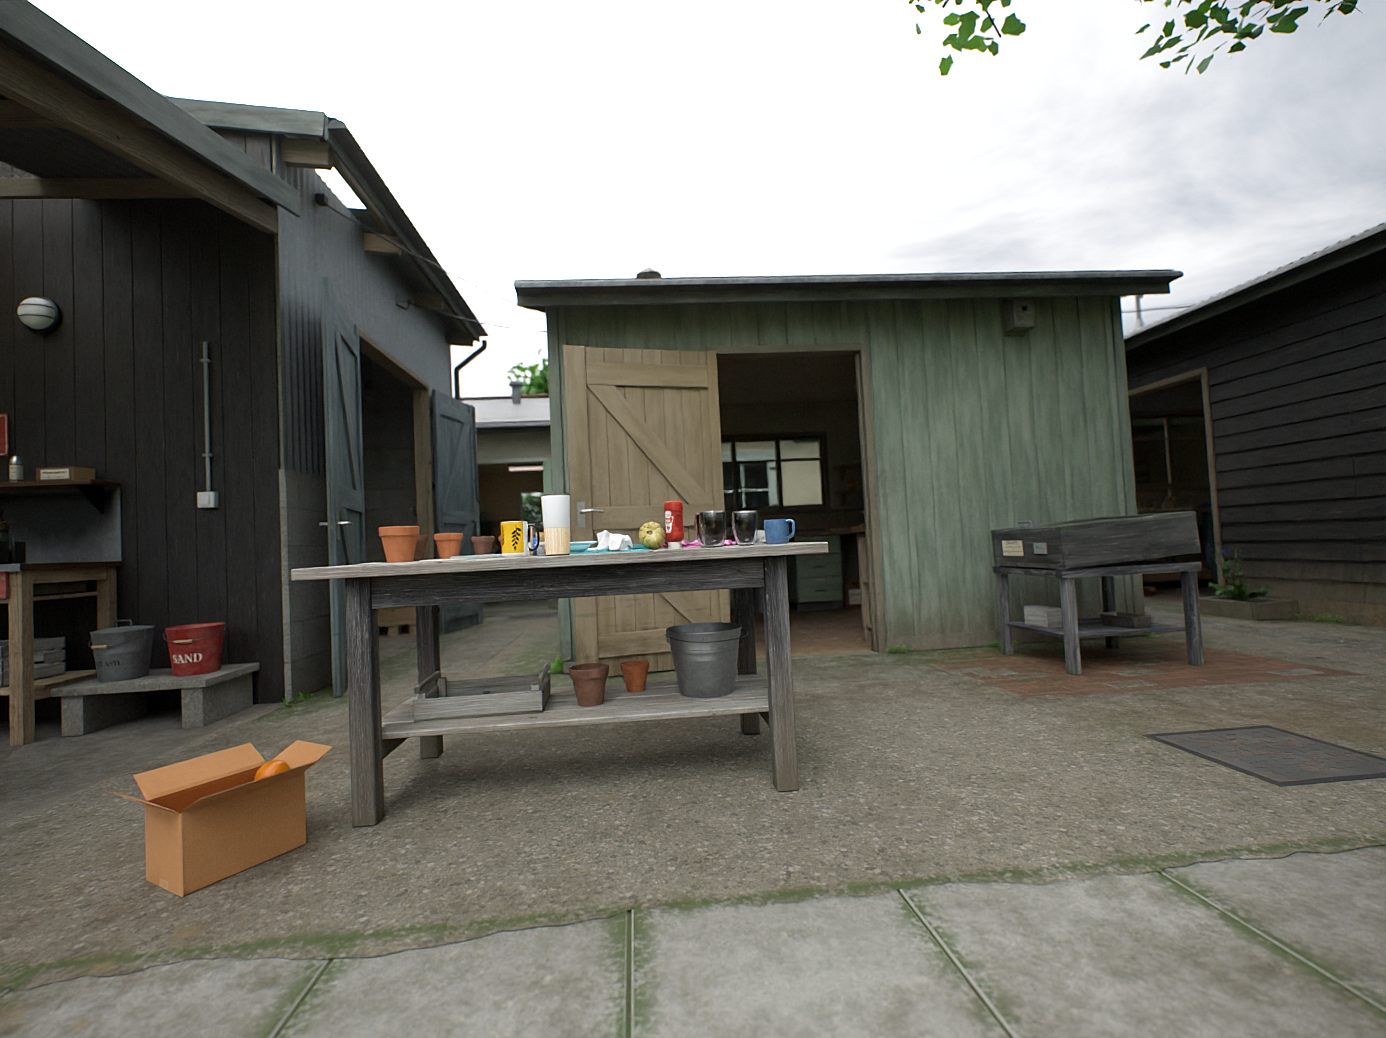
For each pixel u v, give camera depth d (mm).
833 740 2473
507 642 5616
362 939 1328
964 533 4307
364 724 1900
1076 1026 1005
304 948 1307
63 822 2039
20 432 3585
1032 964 1152
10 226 3625
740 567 2024
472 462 7165
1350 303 4369
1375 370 4246
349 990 1177
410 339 6003
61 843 1881
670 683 2489
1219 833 1595
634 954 1236
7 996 1207
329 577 1844
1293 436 4783
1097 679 3227
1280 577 4926
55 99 2288
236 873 1639
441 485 6445
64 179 3407
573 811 1926
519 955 1254
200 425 3662
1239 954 1151
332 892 1525
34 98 2205
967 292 4103
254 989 1191
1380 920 1229
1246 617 4847
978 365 4367
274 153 3777
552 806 1972
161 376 3656
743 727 2600
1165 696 2856
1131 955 1163
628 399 3987
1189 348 5633
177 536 3627
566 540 1956
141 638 3305
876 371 4304
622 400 3957
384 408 7110
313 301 4120
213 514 3647
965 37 4044
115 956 1312
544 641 5566
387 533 2291
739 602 2617
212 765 1810
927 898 1376
